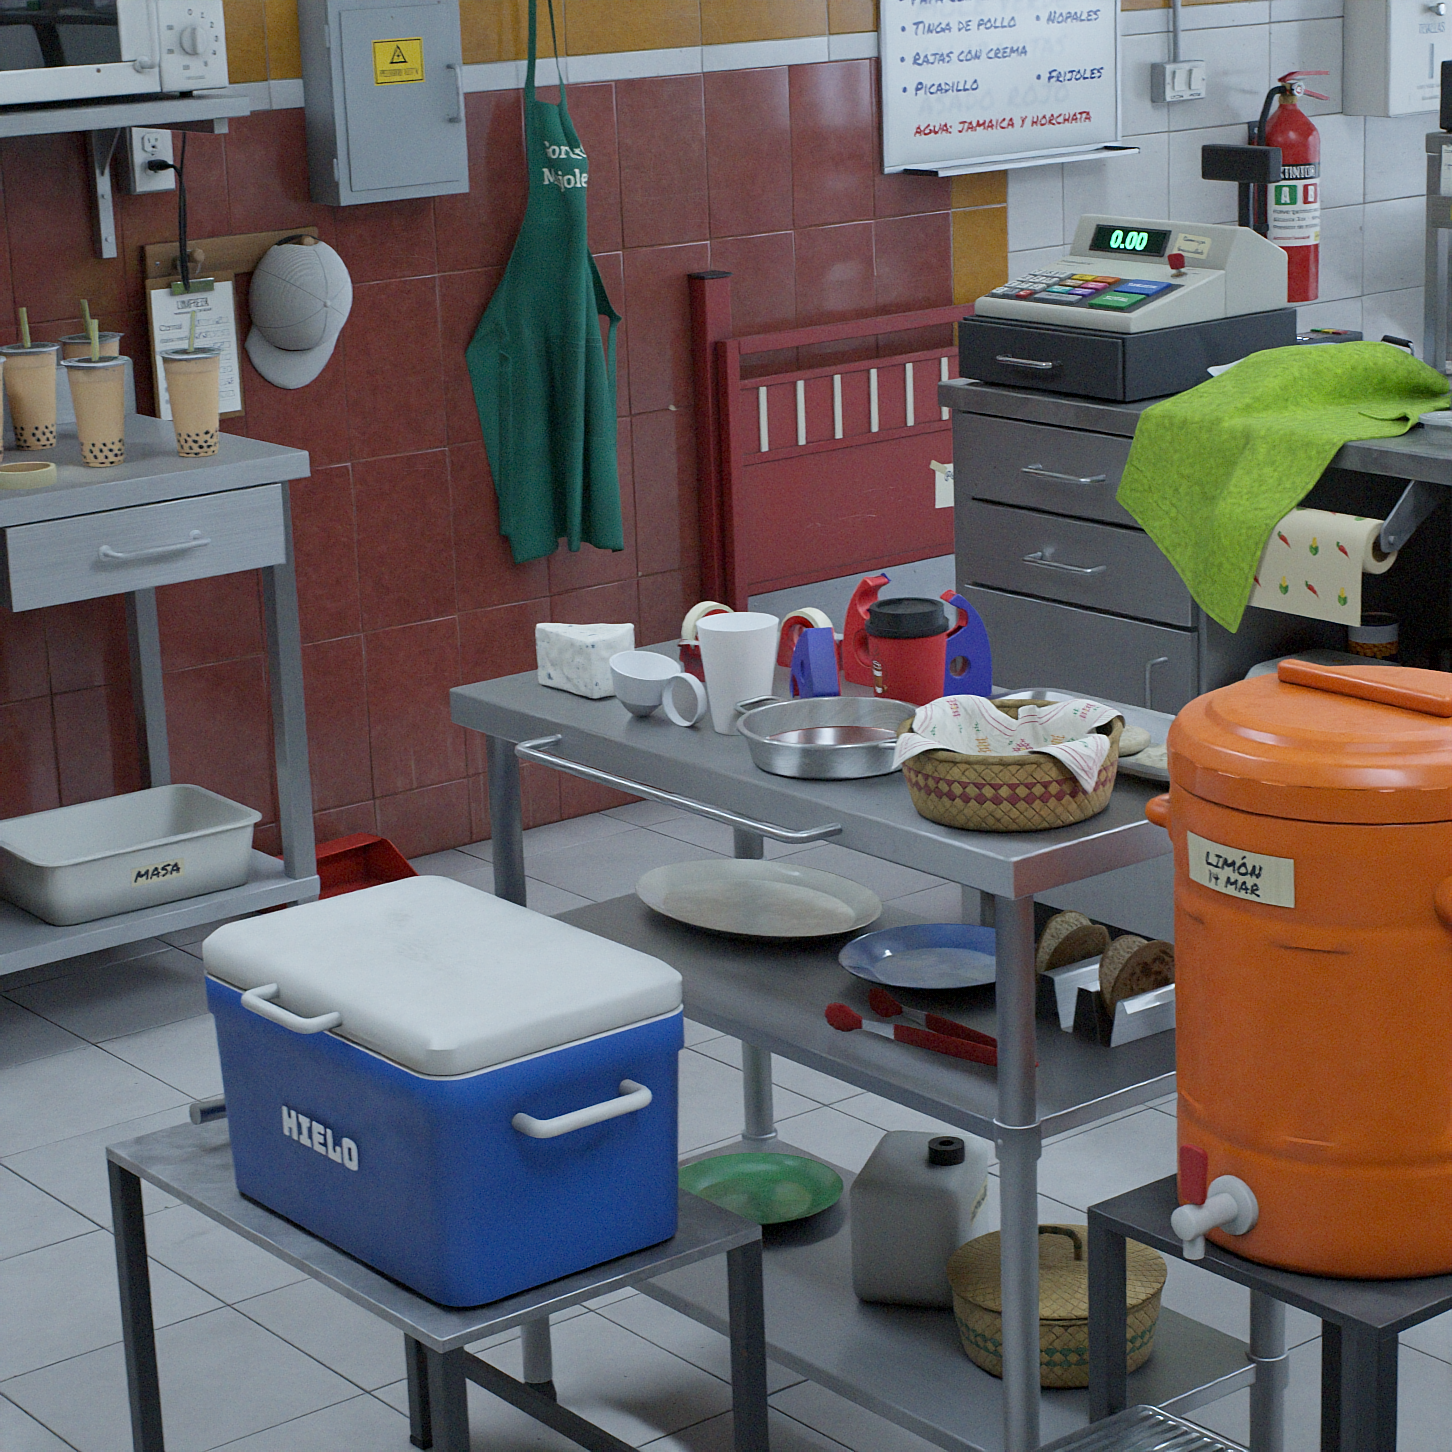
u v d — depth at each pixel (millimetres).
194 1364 3944
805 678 3412
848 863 5806
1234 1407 3735
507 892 3630
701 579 6237
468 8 5684
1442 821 2644
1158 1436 2907
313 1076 3073
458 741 5951
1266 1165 2760
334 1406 3822
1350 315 7252
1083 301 4986
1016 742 3144
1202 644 4838
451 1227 2947
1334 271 7193
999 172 6525
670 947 3565
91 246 5319
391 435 5743
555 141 5719
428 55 5536
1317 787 2645
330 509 5692
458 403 5819
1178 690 4869
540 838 6024
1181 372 4941
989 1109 3072
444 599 5876
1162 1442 2856
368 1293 3024
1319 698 2785
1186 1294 4031
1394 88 7010
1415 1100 2706
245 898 5097
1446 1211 2739
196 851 5060
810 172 6224
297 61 5494
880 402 6342
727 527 6166
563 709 3483
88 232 5311
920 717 3093
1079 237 5223
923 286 6454
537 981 3016
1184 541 4760
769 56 6113
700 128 6043
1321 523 4486
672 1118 3073
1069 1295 3248
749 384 6123
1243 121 6931
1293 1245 2764
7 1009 5216
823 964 3492
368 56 5463
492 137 5763
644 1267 3059
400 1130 2963
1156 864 4977
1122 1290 2944
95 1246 4296
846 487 6327
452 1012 2943
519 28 5757
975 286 6540
